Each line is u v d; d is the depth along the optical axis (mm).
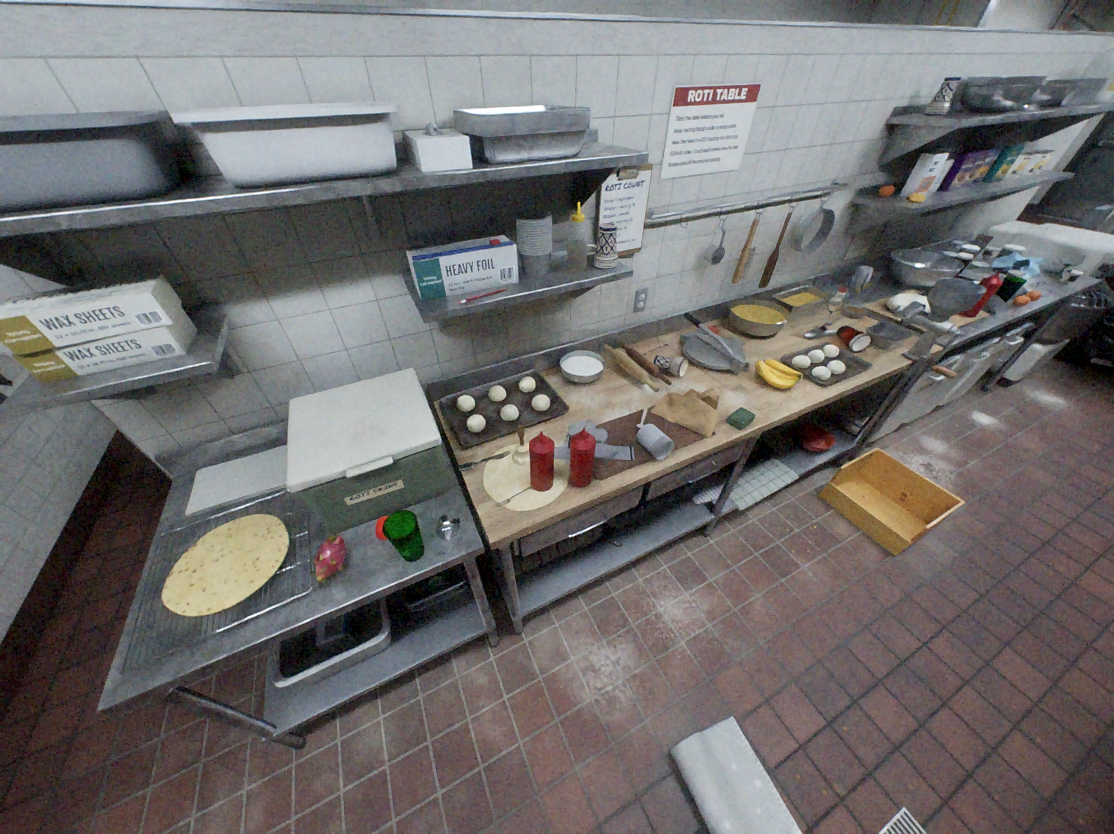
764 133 1578
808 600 1850
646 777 1394
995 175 2192
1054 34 1982
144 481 2493
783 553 2033
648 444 1329
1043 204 6464
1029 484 2338
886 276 2522
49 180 684
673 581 1932
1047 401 2913
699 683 1606
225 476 1310
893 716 1511
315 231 1115
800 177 1806
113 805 1367
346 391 1260
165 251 1001
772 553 2034
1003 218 2959
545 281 1266
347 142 827
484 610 1440
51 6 728
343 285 1231
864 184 2030
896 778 1379
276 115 739
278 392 1343
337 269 1197
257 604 1004
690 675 1628
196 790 1392
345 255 1184
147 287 882
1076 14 5198
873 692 1571
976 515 2183
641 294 1798
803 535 2112
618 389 1666
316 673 1358
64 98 795
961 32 1711
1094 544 2037
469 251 1143
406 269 1276
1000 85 1736
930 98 1868
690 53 1271
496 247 1168
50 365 863
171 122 877
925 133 1784
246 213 1026
